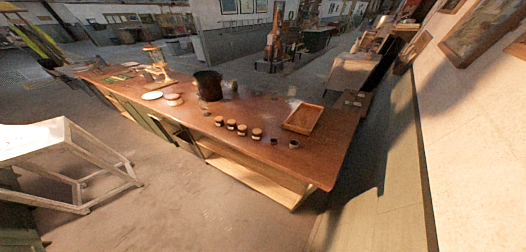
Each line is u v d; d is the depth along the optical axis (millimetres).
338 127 878
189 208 1315
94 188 1485
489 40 474
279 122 929
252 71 4246
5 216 1054
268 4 5315
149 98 1221
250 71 4249
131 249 1095
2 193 845
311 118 939
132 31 8671
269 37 3312
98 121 2417
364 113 1752
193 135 1272
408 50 1528
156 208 1321
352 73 2355
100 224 1229
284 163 680
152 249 1092
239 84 3513
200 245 1105
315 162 681
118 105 2305
